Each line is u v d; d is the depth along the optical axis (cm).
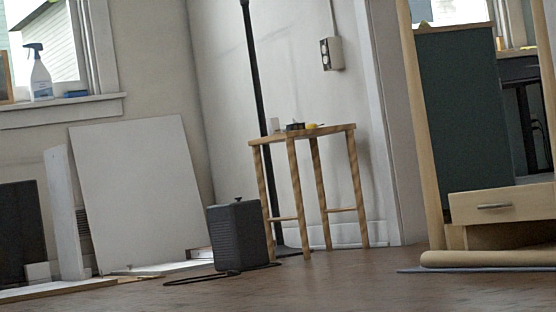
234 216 485.2
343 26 511.2
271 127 517.2
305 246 490.5
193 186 645.6
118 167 636.5
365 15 490.2
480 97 517.7
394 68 491.6
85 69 646.7
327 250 527.5
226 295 368.9
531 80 668.1
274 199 542.4
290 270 440.6
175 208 639.0
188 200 642.4
